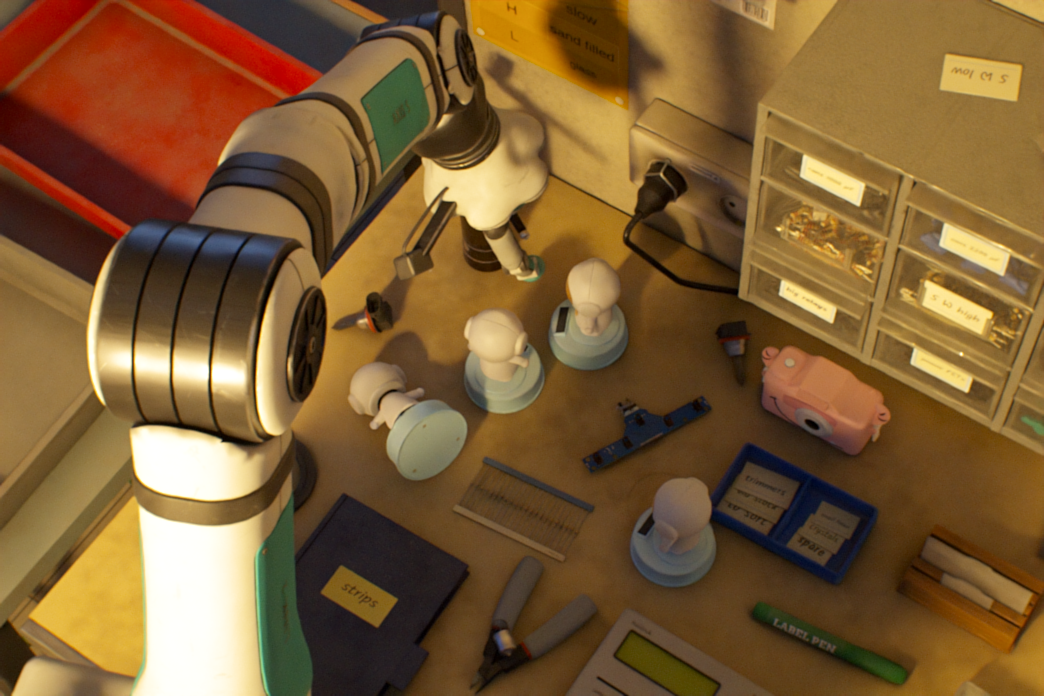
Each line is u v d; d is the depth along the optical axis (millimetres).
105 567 1555
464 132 1248
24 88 1890
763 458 1569
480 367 1615
